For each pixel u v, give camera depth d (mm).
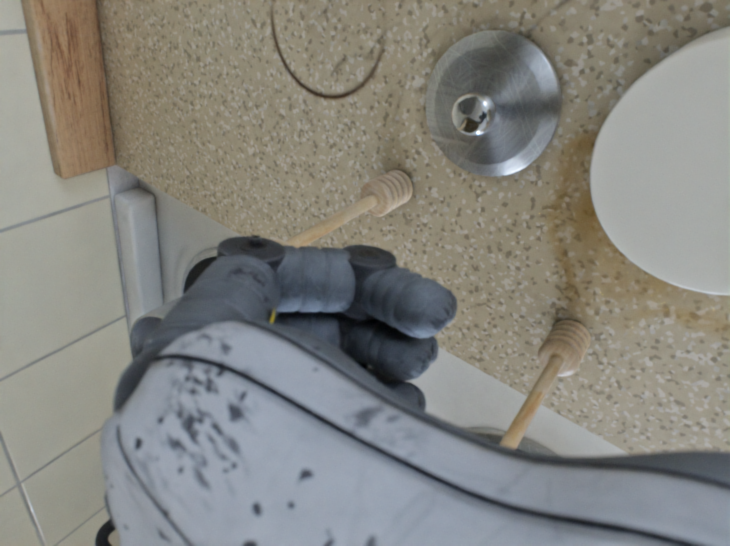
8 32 366
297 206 358
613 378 275
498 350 310
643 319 253
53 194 447
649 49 208
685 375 253
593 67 222
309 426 57
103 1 387
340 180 327
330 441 56
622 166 173
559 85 230
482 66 240
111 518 82
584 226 252
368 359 129
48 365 522
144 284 539
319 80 305
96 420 614
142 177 452
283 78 320
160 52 374
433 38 256
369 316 124
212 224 469
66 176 432
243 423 59
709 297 232
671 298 242
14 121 395
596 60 220
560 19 222
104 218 501
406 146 290
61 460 595
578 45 222
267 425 58
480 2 237
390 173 292
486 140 252
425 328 113
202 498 57
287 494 54
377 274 119
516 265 281
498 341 308
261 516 54
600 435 294
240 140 364
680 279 177
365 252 125
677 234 172
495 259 287
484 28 241
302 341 69
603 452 330
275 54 316
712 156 157
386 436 57
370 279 119
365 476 53
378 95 287
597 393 284
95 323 548
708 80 150
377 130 296
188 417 61
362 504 52
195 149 396
